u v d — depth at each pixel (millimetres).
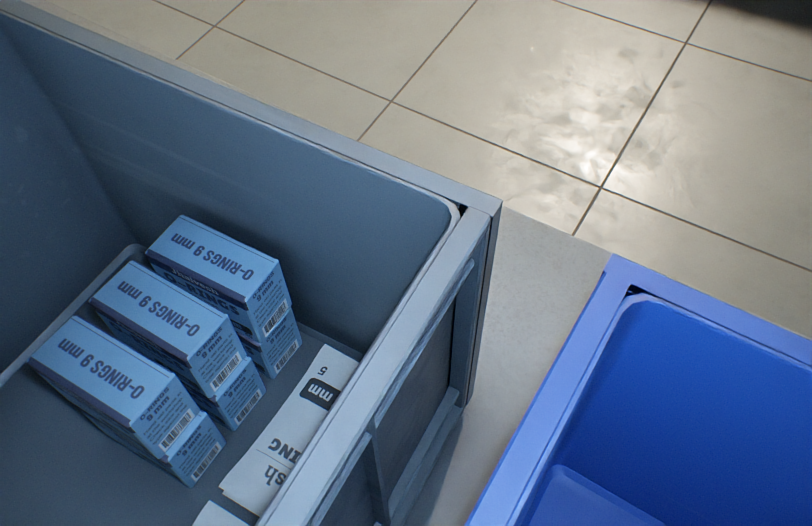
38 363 369
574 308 518
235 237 434
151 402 357
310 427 430
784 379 259
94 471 442
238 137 338
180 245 409
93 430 457
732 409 291
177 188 420
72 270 493
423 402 380
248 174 362
